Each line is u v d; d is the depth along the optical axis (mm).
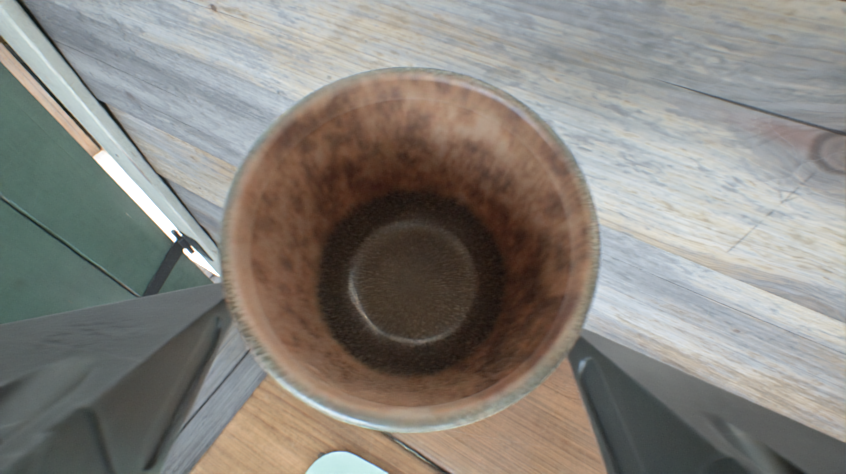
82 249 716
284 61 318
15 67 1254
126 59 470
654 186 231
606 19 184
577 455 319
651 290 302
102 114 624
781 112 175
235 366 1098
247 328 78
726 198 215
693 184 219
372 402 84
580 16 189
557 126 236
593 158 239
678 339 326
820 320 247
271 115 397
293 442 324
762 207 208
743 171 201
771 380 305
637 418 76
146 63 452
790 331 264
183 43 373
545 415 336
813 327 253
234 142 480
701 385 82
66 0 427
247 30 315
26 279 628
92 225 730
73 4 426
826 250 207
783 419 73
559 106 226
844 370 264
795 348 272
